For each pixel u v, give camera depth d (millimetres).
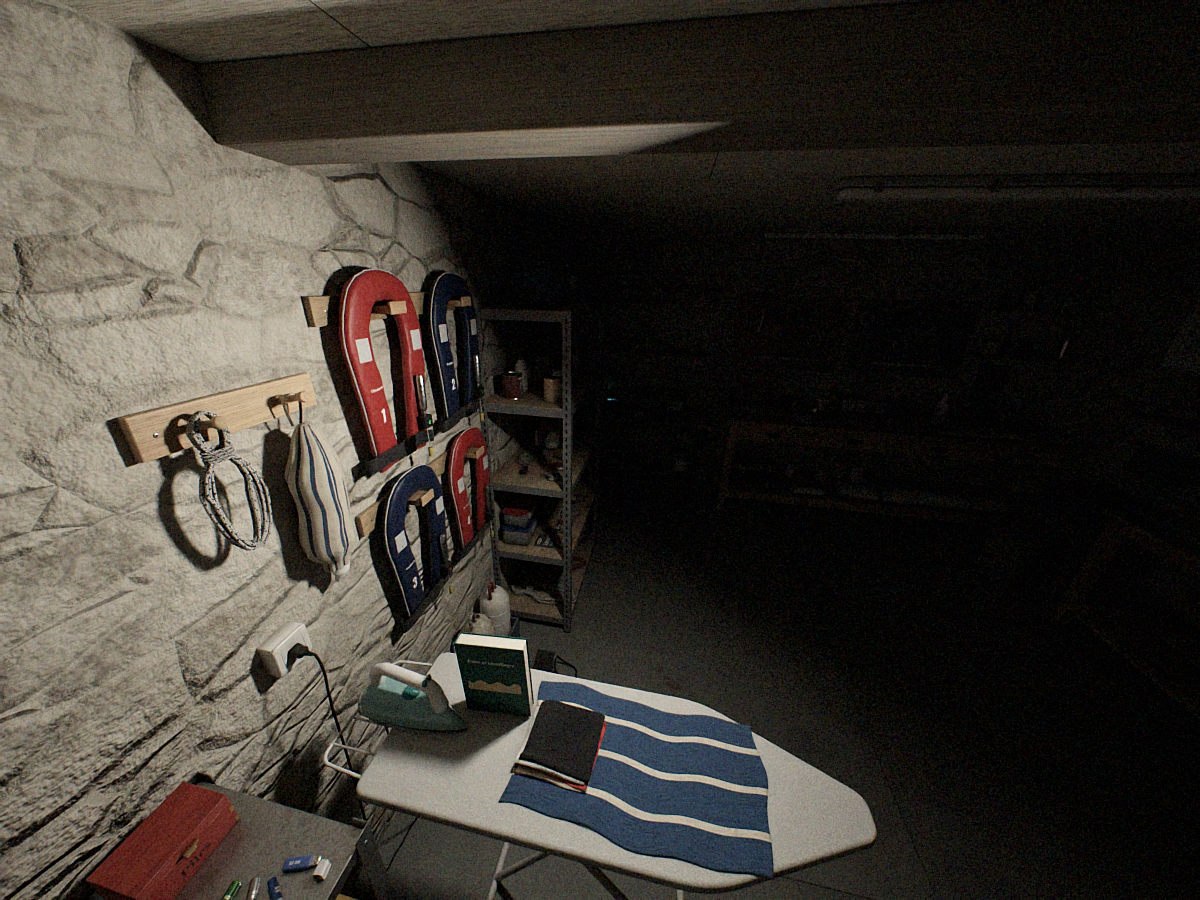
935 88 528
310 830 742
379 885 794
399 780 890
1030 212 1811
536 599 2439
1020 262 3038
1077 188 1218
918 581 2837
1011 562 2755
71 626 613
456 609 1881
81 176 578
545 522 2490
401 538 1295
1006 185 1247
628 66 582
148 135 646
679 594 2669
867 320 3361
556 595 2498
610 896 1344
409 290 1328
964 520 3250
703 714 1044
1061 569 2632
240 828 741
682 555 3052
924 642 2346
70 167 566
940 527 3489
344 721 1220
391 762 923
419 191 1328
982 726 1897
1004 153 1051
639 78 585
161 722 743
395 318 1204
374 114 670
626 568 2899
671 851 787
